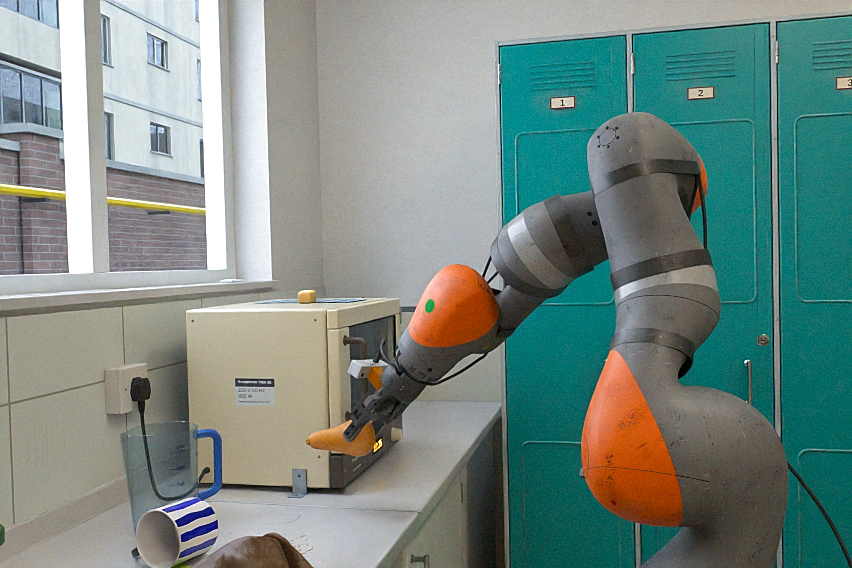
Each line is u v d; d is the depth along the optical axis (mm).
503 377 1932
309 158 2499
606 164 1058
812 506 1779
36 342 1300
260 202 2210
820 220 1756
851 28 1729
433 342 1281
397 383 1331
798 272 1770
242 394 1552
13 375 1249
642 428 911
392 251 2542
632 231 1034
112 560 1203
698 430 895
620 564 1880
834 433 1764
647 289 1002
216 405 1566
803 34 1752
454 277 1269
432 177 2503
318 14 2573
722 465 882
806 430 1777
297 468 1530
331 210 2585
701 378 1825
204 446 1575
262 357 1539
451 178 2489
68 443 1371
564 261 1170
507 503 1940
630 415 923
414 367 1307
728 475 883
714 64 1795
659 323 974
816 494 1776
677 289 988
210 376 1567
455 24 2470
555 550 1916
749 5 2271
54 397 1339
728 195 1799
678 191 1096
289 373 1527
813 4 2232
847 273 1747
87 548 1258
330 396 1509
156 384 1636
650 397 927
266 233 2209
